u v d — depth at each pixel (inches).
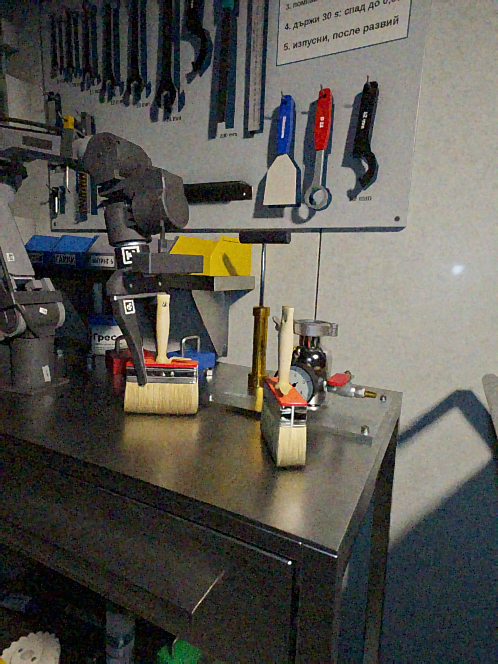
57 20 40.01
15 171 26.35
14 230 26.51
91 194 40.94
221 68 31.56
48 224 45.04
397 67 27.10
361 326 30.62
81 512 17.69
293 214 31.51
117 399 24.97
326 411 23.41
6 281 24.05
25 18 42.62
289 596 13.42
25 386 25.82
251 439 19.92
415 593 31.26
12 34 42.87
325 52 29.05
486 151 25.81
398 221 28.13
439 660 31.08
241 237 26.85
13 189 27.14
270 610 13.74
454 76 26.14
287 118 29.82
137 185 20.52
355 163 28.97
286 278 32.93
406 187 27.65
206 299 33.16
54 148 22.48
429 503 29.95
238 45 31.95
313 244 31.56
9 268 25.46
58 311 26.89
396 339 29.58
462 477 28.72
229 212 34.05
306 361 23.51
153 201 19.97
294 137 30.76
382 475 29.17
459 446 28.55
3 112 42.35
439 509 29.69
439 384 28.63
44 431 20.02
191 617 13.61
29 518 18.13
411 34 26.53
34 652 35.99
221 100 31.73
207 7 32.76
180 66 34.52
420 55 26.43
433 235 27.68
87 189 39.73
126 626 32.84
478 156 26.02
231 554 14.22
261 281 26.85
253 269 34.20
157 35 35.18
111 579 15.24
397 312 29.32
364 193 28.93
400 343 29.49
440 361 28.42
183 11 33.78
